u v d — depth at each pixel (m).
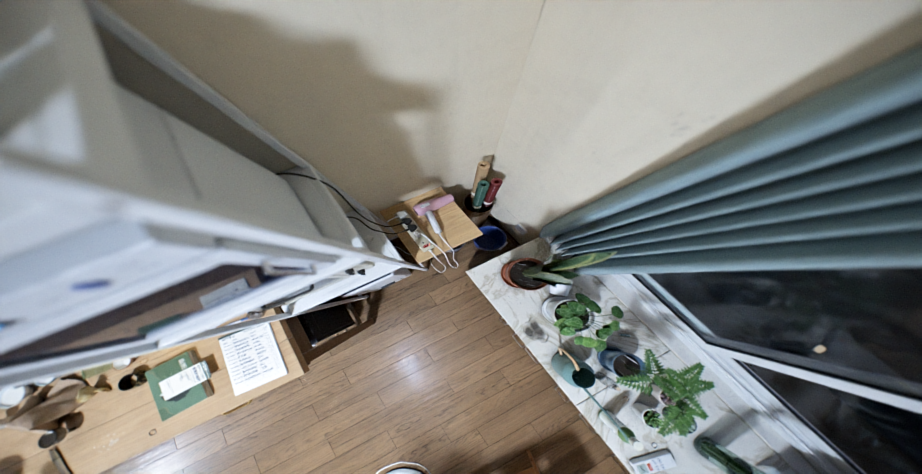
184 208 0.144
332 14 0.322
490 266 0.992
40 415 0.614
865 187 0.253
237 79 0.344
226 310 0.436
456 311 1.436
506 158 0.937
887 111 0.218
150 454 1.222
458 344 1.370
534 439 1.203
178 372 0.688
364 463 1.186
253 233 0.200
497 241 1.538
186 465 1.202
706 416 0.602
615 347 0.855
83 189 0.105
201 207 0.157
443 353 1.355
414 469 1.173
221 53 0.310
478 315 1.425
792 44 0.262
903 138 0.196
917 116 0.199
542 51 0.513
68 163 0.105
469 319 1.418
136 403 0.679
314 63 0.369
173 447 1.230
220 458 1.208
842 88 0.223
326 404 1.281
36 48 0.148
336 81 0.411
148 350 0.405
